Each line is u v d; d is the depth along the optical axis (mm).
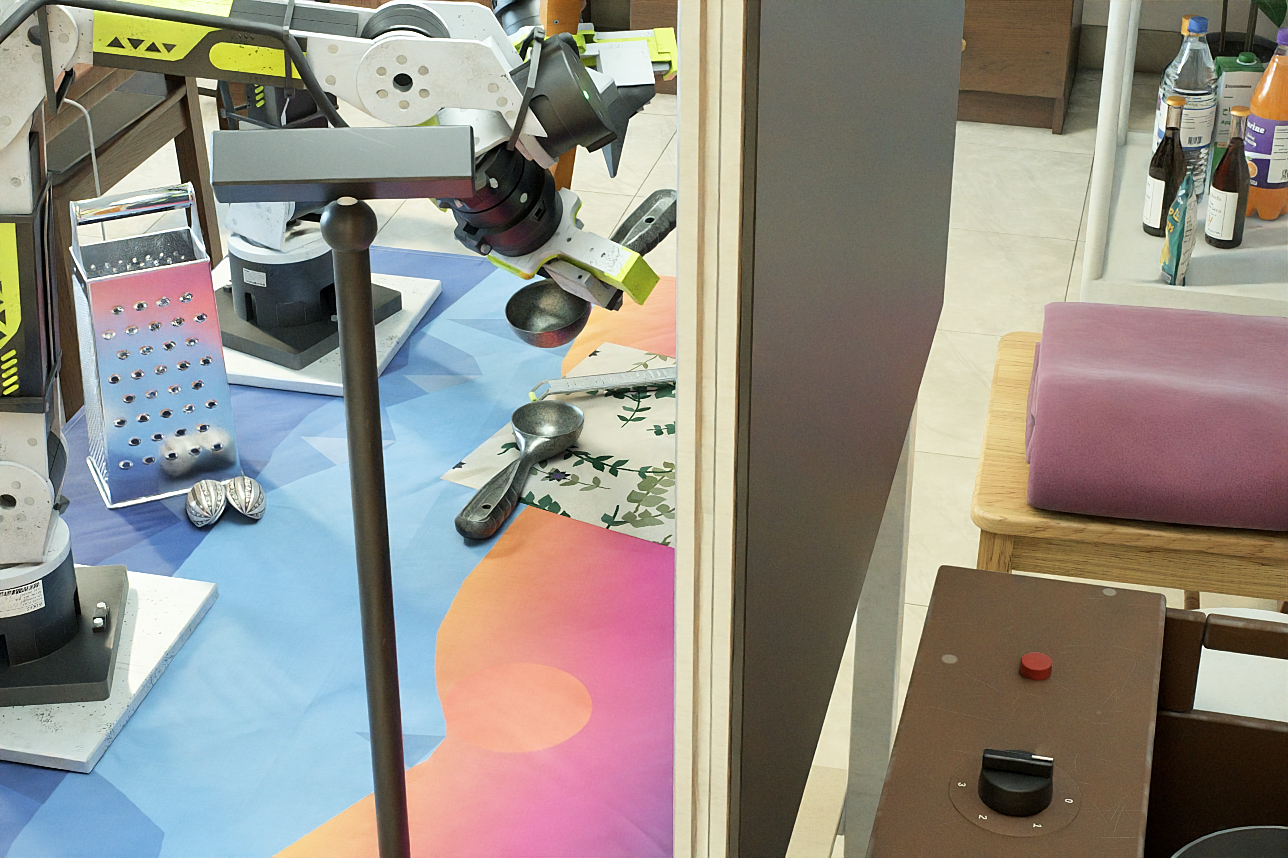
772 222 1041
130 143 3224
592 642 1558
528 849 1368
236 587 1618
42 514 1445
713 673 1119
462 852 1365
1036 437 2267
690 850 1178
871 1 1293
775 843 1307
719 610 1100
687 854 1180
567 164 1436
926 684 1565
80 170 3062
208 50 1301
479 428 1820
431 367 1911
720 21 955
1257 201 3691
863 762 2218
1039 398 2291
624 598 1605
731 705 1128
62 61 1298
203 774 1431
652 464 1768
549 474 1755
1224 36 4296
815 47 1107
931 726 1523
